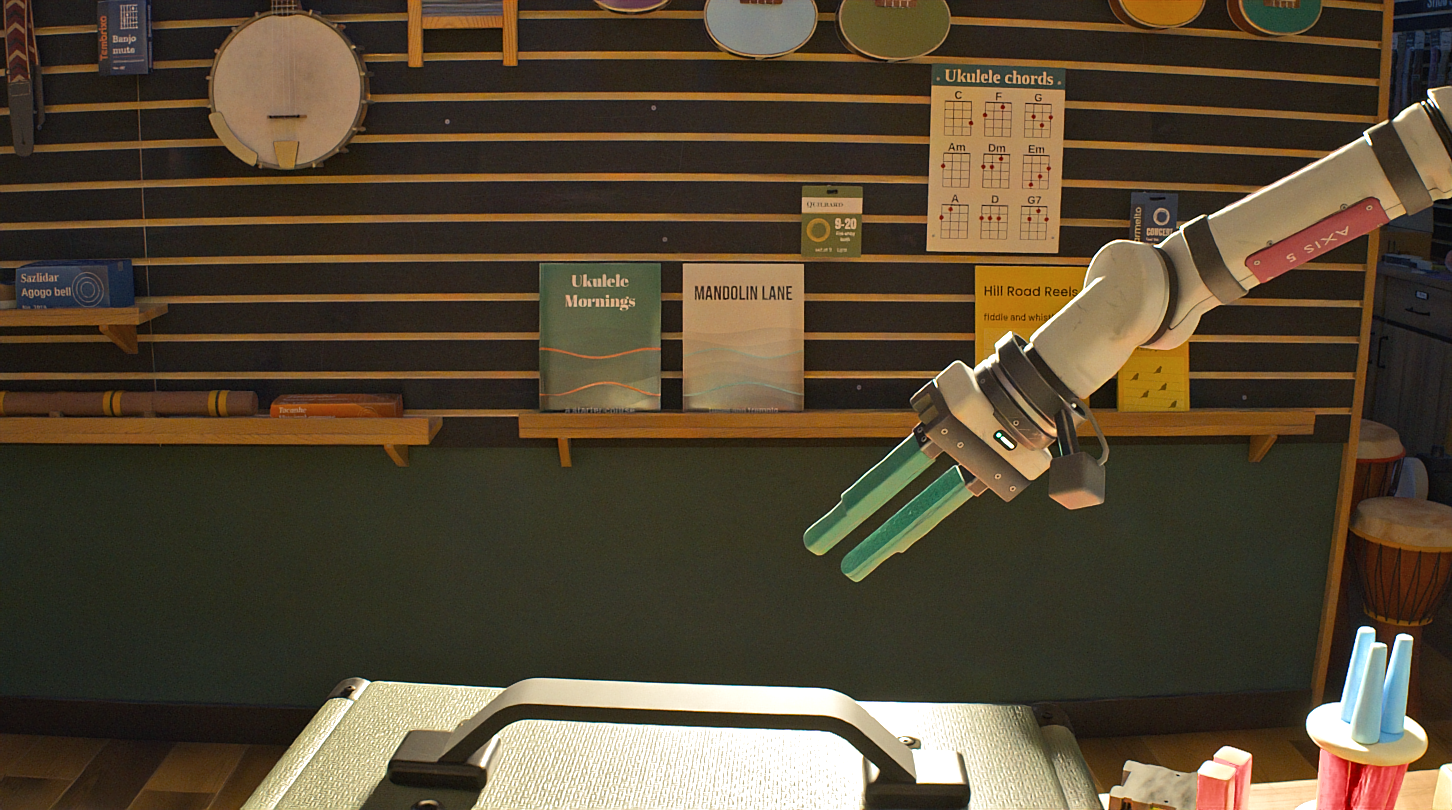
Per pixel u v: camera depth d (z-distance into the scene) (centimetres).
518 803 46.6
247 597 254.5
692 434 239.1
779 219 242.8
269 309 240.4
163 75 229.9
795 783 48.4
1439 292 445.0
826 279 244.2
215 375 244.0
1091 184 243.9
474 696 55.5
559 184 238.1
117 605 253.7
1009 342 74.0
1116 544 260.5
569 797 47.1
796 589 259.3
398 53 231.5
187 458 247.8
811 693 47.8
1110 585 262.4
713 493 254.2
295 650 257.4
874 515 256.7
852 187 235.7
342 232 238.0
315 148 223.5
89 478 247.7
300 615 255.8
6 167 231.8
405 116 234.0
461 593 256.3
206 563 252.6
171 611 254.4
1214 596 264.2
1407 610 260.1
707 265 242.0
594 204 239.2
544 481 252.1
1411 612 258.6
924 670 264.5
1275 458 258.3
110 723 257.8
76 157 232.2
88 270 224.1
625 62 233.9
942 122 238.4
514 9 226.9
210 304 239.6
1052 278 245.0
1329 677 295.5
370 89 232.6
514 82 233.7
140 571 252.3
